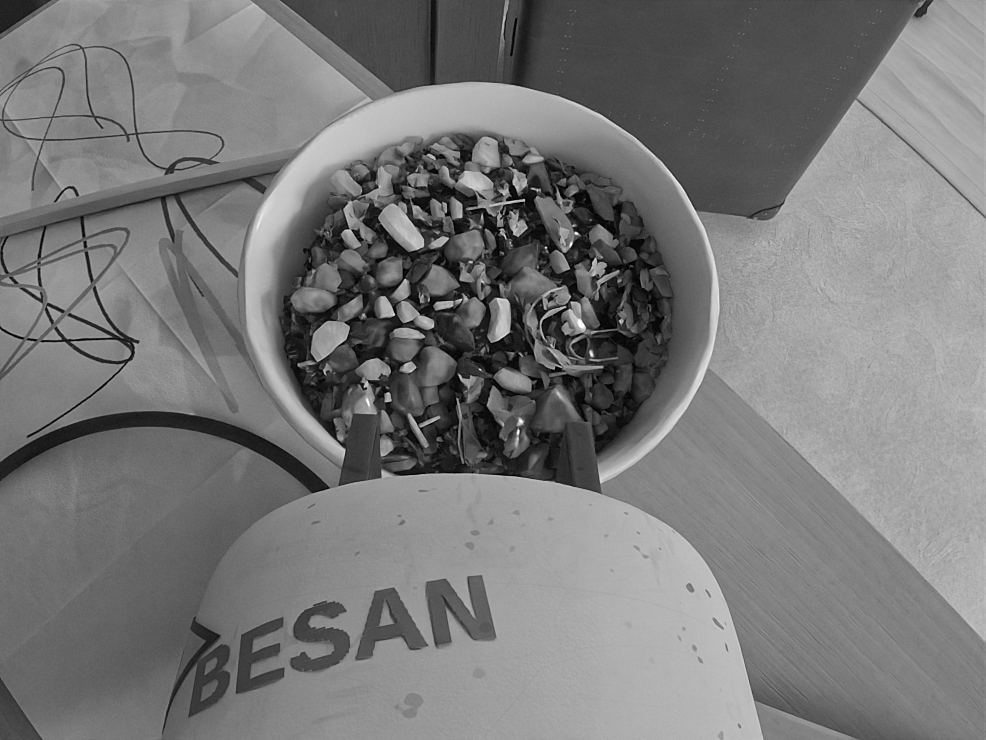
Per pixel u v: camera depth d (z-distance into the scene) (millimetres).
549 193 181
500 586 75
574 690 67
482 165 183
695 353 159
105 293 216
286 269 176
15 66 249
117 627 181
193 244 225
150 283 219
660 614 78
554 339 164
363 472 108
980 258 1317
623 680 69
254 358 149
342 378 157
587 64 931
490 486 88
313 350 153
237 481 199
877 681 191
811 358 1197
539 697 65
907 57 1509
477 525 82
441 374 157
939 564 1080
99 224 225
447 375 158
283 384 152
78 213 221
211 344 213
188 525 193
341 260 161
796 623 196
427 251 168
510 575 76
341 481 107
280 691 67
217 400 207
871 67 878
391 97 176
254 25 262
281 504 197
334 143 174
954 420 1178
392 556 78
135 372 208
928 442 1158
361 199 169
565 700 66
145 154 236
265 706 66
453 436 159
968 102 1479
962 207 1361
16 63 250
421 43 779
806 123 1000
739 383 1169
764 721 169
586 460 113
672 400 155
